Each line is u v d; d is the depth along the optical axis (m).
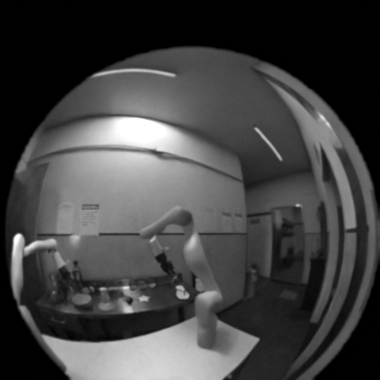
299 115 0.299
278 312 1.348
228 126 1.215
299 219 4.908
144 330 1.012
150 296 0.843
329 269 0.721
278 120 0.768
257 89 0.377
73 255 0.693
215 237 1.557
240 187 1.909
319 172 0.761
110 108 0.583
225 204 1.673
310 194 1.725
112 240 0.920
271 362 0.474
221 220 1.620
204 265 0.475
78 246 0.729
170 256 1.225
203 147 1.485
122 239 0.972
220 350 0.373
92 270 0.797
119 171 0.924
